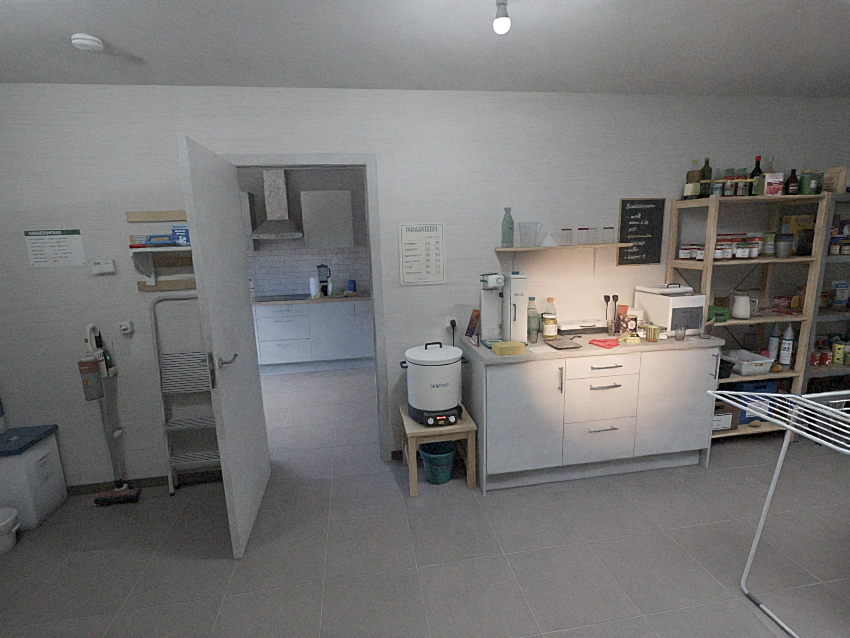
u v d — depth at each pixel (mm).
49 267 2566
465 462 2869
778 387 3369
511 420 2604
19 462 2428
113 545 2356
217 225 2165
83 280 2608
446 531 2378
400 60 2240
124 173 2533
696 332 2806
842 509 2450
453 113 2760
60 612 1936
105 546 2351
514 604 1898
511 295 2652
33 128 2419
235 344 2349
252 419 2608
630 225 3089
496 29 1581
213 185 2142
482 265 2985
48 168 2468
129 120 2485
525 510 2535
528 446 2658
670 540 2253
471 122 2789
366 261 5701
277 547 2299
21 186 2464
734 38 2110
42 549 2344
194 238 1890
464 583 2021
